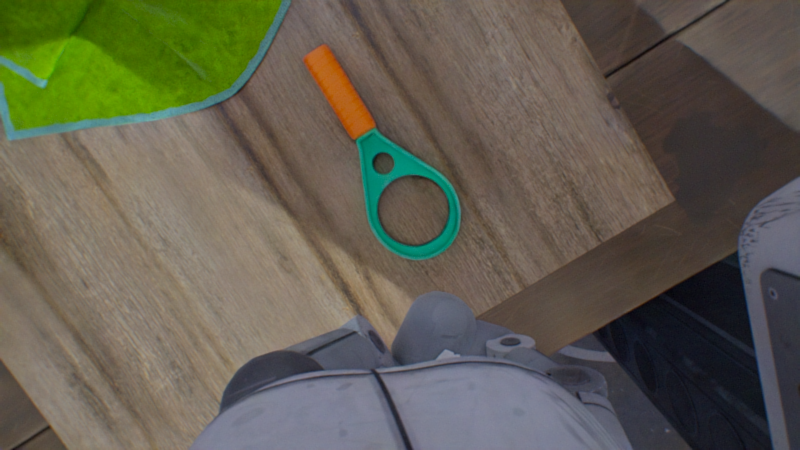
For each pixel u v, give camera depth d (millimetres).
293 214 363
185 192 364
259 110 354
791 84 339
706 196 351
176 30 327
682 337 494
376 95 350
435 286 366
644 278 360
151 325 378
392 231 362
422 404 58
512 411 57
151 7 328
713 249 355
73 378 387
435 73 346
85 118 357
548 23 339
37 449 397
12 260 376
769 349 180
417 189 357
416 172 345
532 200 355
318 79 337
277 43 348
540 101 346
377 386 62
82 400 389
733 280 599
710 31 337
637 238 356
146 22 319
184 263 371
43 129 361
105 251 372
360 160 343
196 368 381
